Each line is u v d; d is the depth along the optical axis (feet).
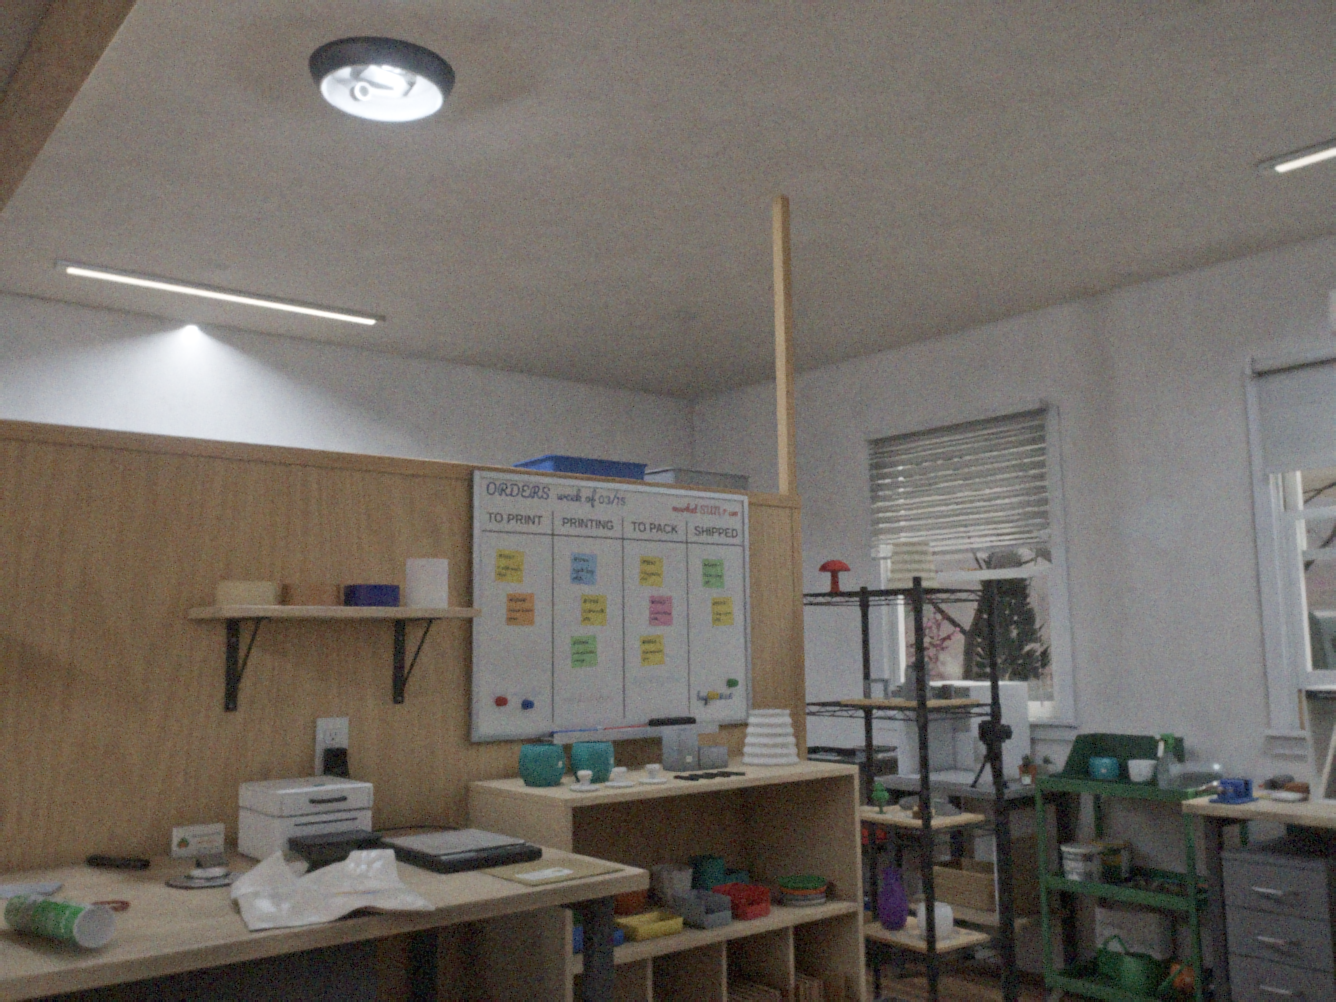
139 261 13.129
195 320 15.488
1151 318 14.242
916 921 10.934
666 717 9.674
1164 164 10.796
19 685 6.835
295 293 14.388
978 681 15.411
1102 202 11.719
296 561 7.955
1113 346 14.611
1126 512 14.321
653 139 10.121
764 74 8.987
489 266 13.456
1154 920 13.151
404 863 6.817
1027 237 12.713
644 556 9.791
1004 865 10.391
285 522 7.936
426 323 15.799
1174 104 9.582
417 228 12.204
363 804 7.083
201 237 12.389
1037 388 15.424
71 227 12.048
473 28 8.263
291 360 16.341
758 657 10.540
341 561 8.157
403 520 8.487
